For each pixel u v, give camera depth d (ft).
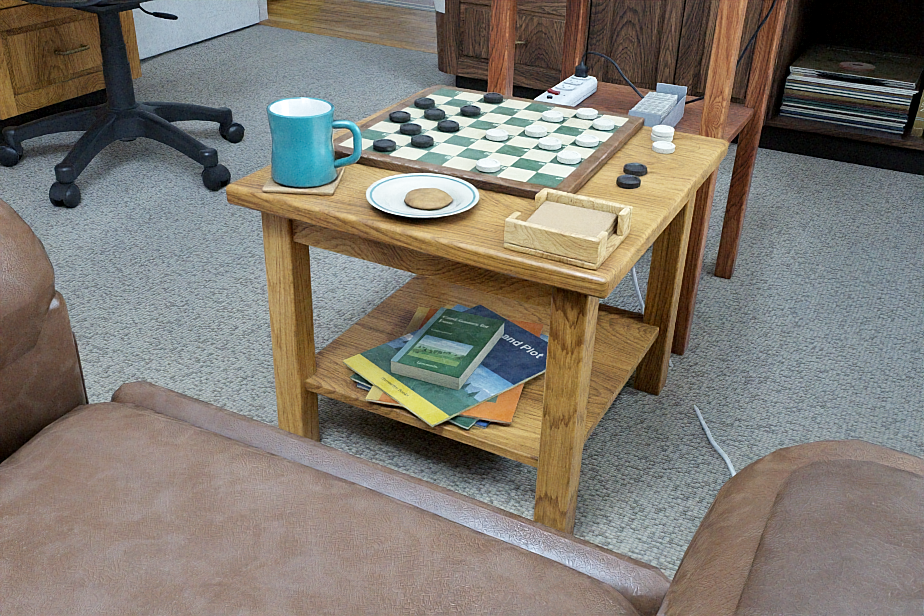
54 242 6.703
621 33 8.840
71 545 1.989
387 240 3.716
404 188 3.966
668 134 4.597
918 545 1.290
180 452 2.278
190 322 5.790
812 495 1.396
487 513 2.239
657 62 8.815
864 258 6.832
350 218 3.761
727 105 4.908
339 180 4.056
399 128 4.566
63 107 8.886
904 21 9.014
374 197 3.815
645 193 4.049
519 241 3.489
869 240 7.105
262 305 5.998
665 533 4.277
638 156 4.447
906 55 8.990
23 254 2.423
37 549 1.983
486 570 1.974
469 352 4.528
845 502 1.363
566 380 3.724
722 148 4.595
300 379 4.460
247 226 7.031
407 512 2.118
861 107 8.359
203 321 5.805
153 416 2.436
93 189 7.556
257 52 11.354
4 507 2.099
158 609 1.849
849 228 7.289
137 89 9.911
